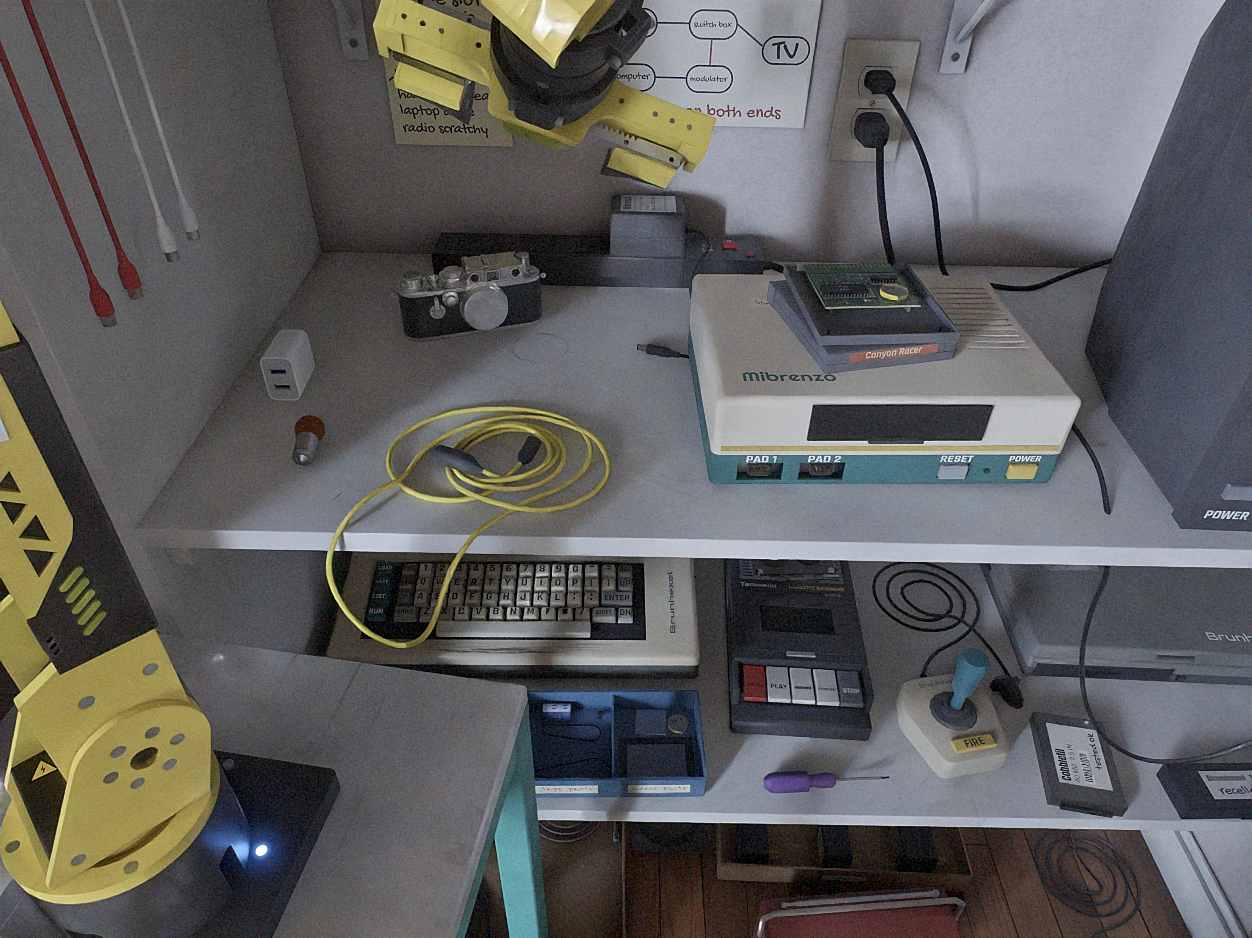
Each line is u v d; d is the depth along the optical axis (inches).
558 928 44.90
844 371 24.43
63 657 12.91
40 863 15.17
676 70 32.78
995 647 39.12
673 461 26.35
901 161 35.07
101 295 19.64
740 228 36.91
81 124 20.92
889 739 35.21
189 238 23.90
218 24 27.77
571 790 32.46
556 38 13.96
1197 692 37.37
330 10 31.74
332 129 34.43
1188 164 25.00
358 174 35.56
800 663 35.64
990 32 32.05
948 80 33.12
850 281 26.72
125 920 15.79
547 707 35.14
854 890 46.88
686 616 37.49
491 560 39.20
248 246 30.29
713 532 23.87
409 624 37.03
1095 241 37.17
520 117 16.99
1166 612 38.02
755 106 33.58
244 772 19.80
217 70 27.76
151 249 24.11
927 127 34.22
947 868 47.82
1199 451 23.22
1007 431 24.20
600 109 18.29
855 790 33.38
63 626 12.68
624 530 23.86
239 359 29.75
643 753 34.30
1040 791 33.50
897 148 34.56
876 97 33.28
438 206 36.39
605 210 36.45
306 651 36.67
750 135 34.46
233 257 29.15
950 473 24.95
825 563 39.89
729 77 32.92
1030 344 25.94
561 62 14.91
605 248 35.28
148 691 14.44
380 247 37.56
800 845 48.69
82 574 12.50
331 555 23.53
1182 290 24.26
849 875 46.21
